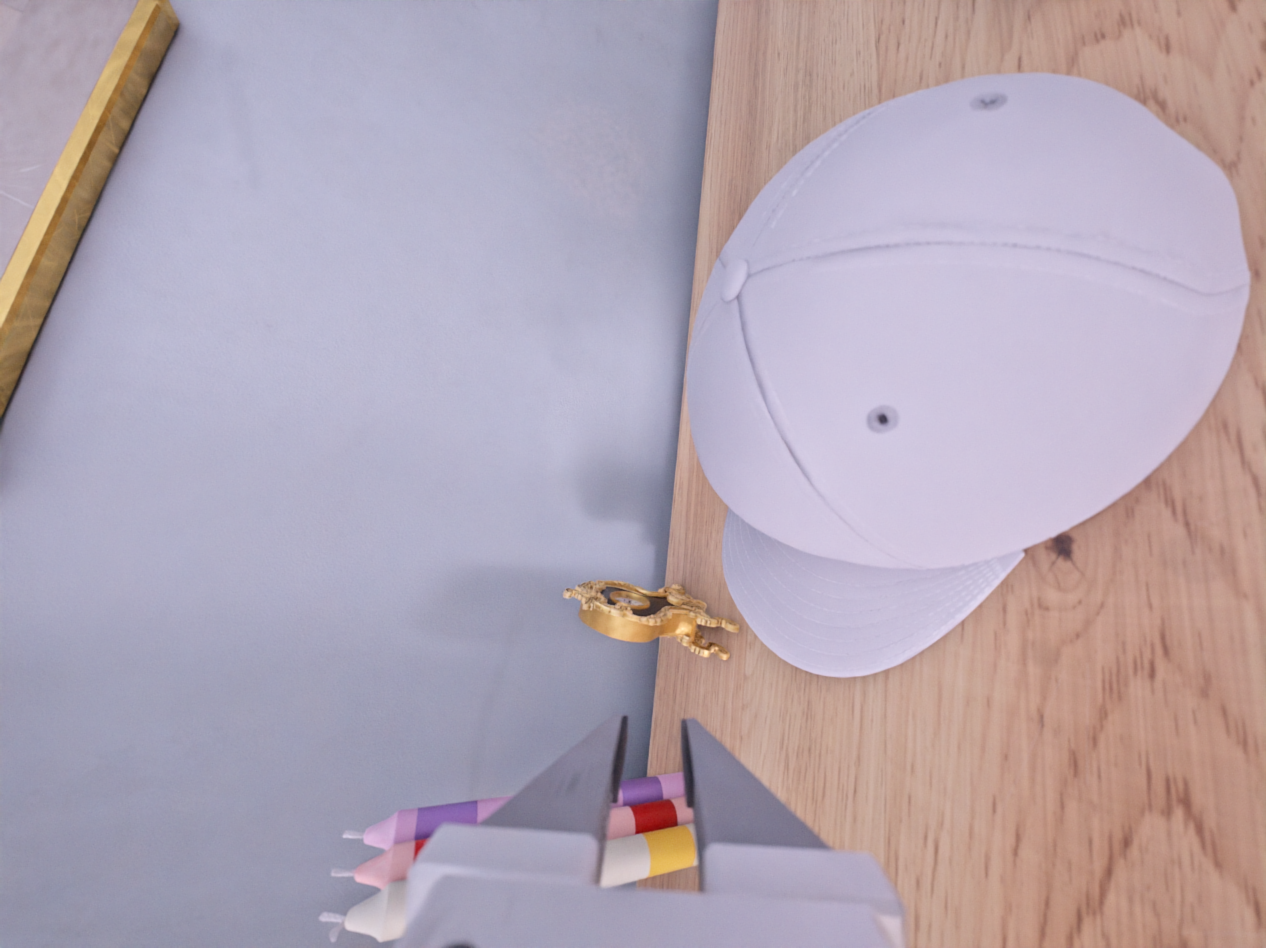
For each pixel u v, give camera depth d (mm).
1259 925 99
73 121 257
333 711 291
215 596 272
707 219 438
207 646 267
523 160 410
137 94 279
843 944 53
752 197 368
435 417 345
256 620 280
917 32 240
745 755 259
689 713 316
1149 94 145
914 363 118
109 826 238
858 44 283
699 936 54
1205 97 133
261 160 314
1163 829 115
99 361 261
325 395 313
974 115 115
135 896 239
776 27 384
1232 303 112
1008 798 146
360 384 324
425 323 351
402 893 182
